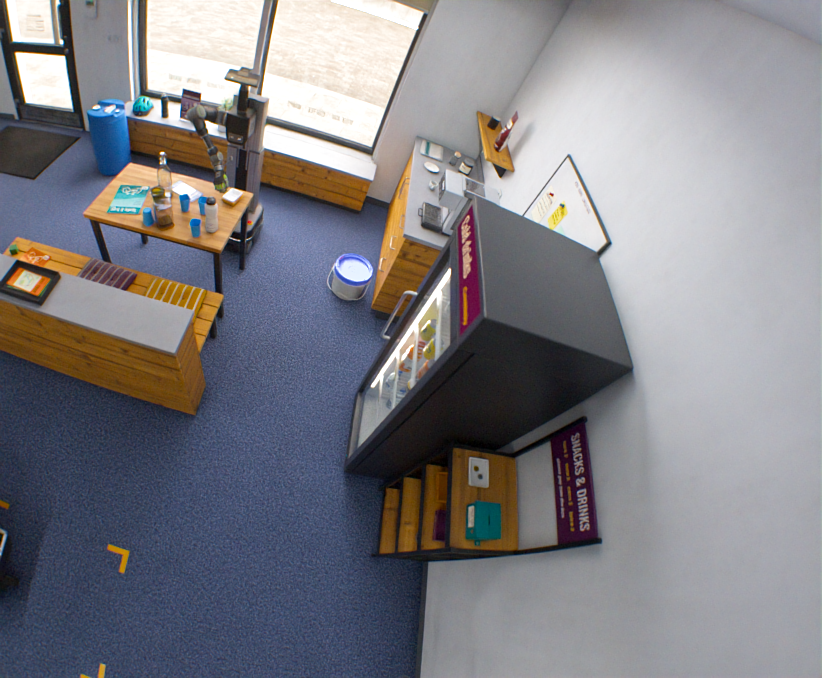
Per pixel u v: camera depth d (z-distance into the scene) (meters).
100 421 1.911
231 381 2.385
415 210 2.517
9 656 1.011
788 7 0.498
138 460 1.901
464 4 2.211
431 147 3.115
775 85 0.688
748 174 0.802
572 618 1.018
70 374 1.927
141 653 1.365
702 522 0.745
